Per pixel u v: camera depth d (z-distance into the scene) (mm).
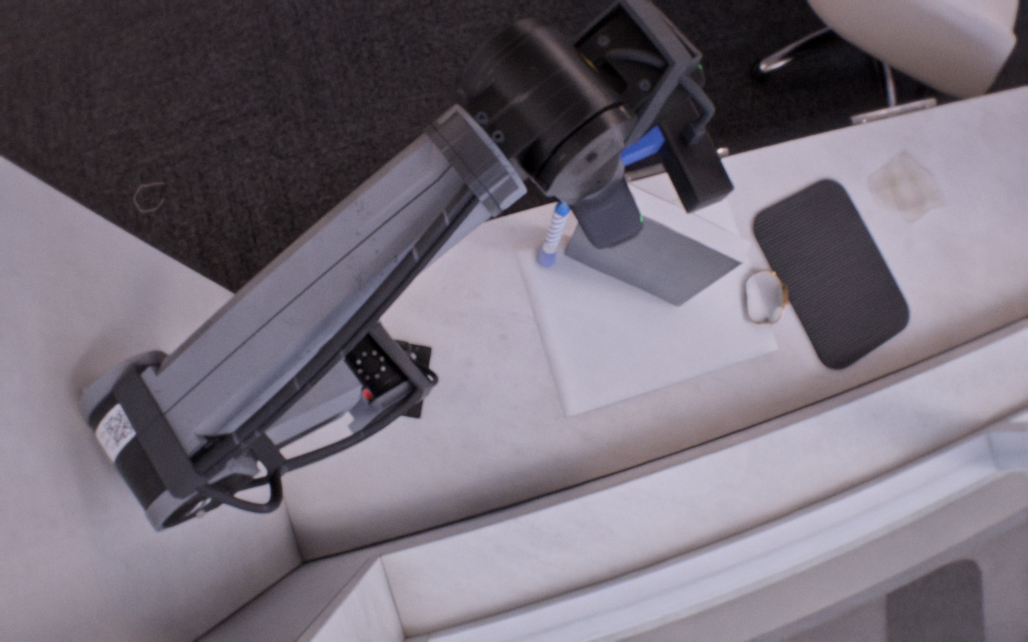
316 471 737
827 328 770
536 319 769
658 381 760
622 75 361
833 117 1727
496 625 606
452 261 778
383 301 307
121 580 360
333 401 530
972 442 642
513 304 771
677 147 440
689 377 762
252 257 1630
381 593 590
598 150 330
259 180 1662
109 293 458
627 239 514
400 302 769
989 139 824
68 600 301
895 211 802
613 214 482
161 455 322
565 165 313
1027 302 787
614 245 517
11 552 270
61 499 327
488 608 630
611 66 365
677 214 572
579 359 763
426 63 1721
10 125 1678
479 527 648
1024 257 798
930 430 666
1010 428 616
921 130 822
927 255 793
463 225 326
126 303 482
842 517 627
